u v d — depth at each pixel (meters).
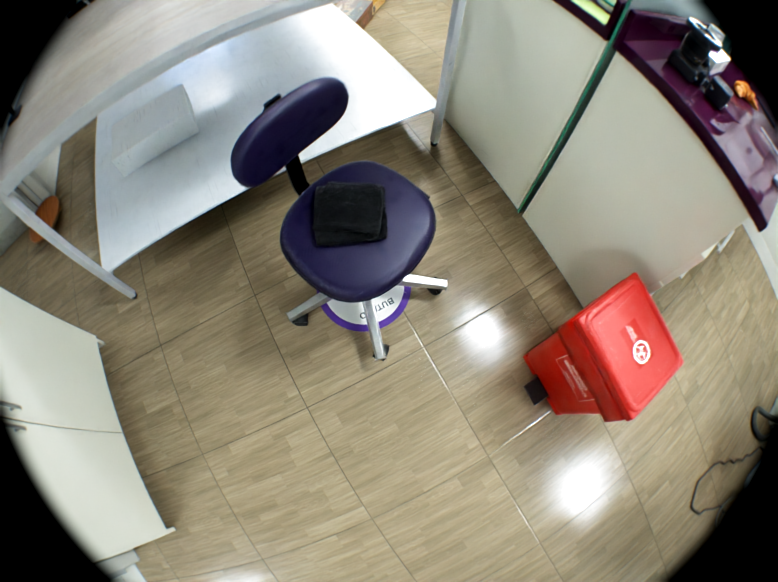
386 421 1.213
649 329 0.830
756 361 1.273
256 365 1.264
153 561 0.916
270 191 1.519
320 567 0.998
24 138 0.547
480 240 1.463
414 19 2.041
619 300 0.858
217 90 1.458
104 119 1.430
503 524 1.073
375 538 1.054
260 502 1.082
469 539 1.054
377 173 0.991
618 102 0.785
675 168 0.712
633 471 1.124
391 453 1.173
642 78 0.666
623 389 0.767
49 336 0.844
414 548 1.041
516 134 1.280
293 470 1.136
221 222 1.462
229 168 1.291
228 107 1.413
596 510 1.073
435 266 1.418
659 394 1.240
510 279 1.408
